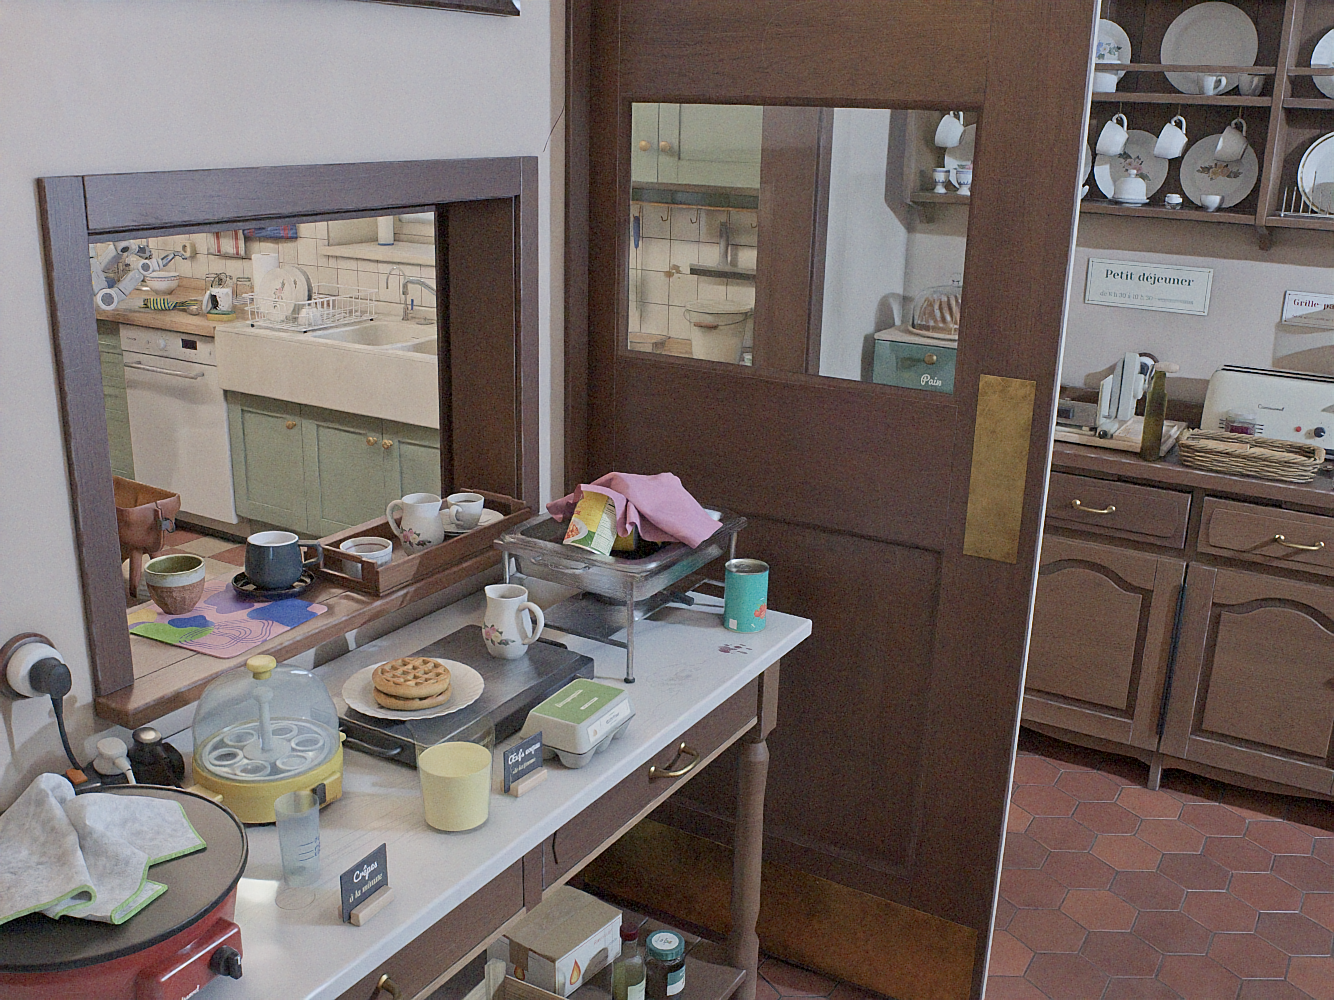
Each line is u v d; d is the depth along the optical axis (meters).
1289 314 3.417
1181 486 3.180
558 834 1.737
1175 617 3.236
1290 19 3.045
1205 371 3.570
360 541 2.150
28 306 1.496
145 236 1.796
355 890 1.389
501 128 2.187
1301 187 3.289
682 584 2.256
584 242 2.432
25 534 1.545
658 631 2.190
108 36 1.521
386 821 1.591
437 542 2.184
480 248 2.312
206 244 5.550
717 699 1.977
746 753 2.299
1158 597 3.255
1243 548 3.115
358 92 1.889
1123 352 3.675
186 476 5.084
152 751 1.616
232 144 1.710
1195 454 3.122
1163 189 3.498
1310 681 3.111
